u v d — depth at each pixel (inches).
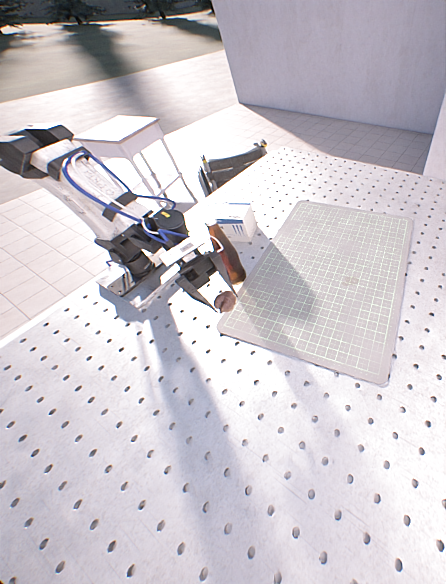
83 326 27.22
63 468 19.32
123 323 27.20
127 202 21.91
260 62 148.58
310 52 131.11
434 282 28.69
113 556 16.29
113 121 87.29
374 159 112.76
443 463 18.19
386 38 111.69
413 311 26.40
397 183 42.40
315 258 31.95
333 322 25.96
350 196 40.57
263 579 15.28
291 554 15.80
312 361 23.42
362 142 124.76
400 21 105.90
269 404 21.27
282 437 19.68
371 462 18.41
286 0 121.92
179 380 22.95
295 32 128.68
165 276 30.59
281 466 18.52
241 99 173.03
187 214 39.84
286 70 143.75
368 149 119.46
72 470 19.20
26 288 72.89
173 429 20.44
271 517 16.86
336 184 43.27
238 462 18.81
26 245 85.34
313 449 19.08
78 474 19.02
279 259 32.15
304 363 23.42
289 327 25.83
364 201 39.50
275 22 130.51
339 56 125.50
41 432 20.96
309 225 36.22
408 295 27.73
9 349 25.97
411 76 115.92
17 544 16.92
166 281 30.13
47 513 17.80
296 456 18.86
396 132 130.63
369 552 15.69
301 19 123.67
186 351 24.74
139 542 16.58
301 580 15.17
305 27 124.96
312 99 147.22
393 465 18.24
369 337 24.68
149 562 16.01
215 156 122.84
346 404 20.98
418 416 20.15
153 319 27.38
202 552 16.10
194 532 16.66
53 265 78.51
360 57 121.23
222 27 146.80
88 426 20.98
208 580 15.40
